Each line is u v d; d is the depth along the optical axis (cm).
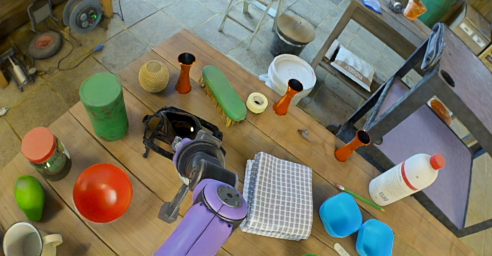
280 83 158.2
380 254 59.8
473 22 237.3
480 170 220.5
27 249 40.8
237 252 53.6
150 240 50.1
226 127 68.1
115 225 49.4
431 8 268.2
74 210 48.2
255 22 223.5
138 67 70.1
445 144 112.7
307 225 53.4
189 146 35.5
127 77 67.5
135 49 174.5
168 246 18.1
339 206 64.6
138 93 66.1
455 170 106.0
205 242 19.4
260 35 216.0
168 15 200.6
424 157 54.7
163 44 76.6
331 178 69.0
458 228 88.5
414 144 105.0
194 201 24.3
